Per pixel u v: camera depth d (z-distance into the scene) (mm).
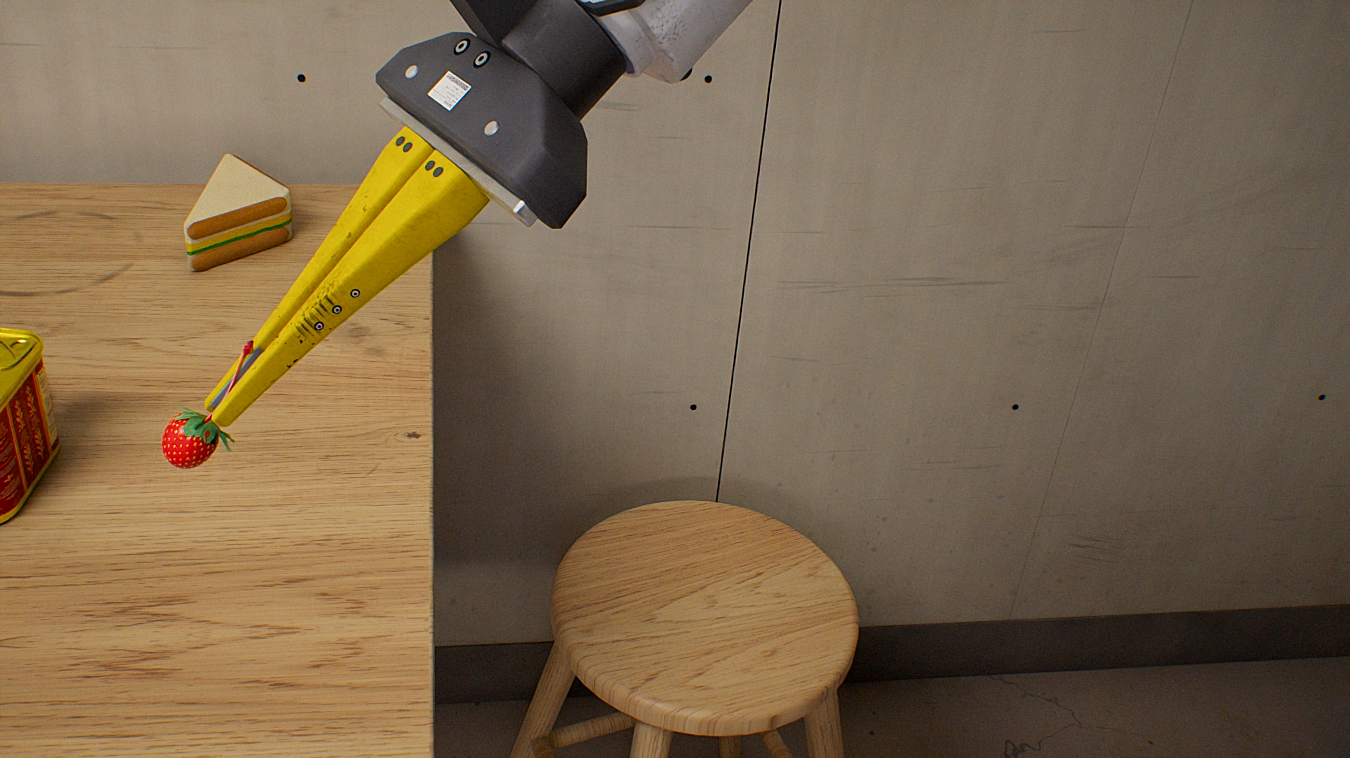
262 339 493
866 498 1602
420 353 1022
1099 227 1435
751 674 1163
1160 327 1521
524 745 1428
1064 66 1325
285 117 1246
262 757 692
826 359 1482
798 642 1200
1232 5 1314
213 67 1211
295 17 1196
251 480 880
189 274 1096
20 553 806
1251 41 1338
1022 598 1733
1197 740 1732
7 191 1195
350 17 1203
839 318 1454
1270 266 1495
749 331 1447
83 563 803
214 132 1244
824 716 1235
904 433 1555
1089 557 1709
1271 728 1758
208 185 1134
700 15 479
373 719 718
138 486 866
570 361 1437
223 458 897
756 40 1267
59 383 956
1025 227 1422
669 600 1236
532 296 1387
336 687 735
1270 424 1625
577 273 1379
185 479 876
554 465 1511
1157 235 1451
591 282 1387
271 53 1211
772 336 1455
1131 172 1403
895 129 1338
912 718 1729
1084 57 1323
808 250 1402
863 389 1512
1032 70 1323
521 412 1465
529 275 1373
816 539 1628
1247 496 1687
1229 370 1570
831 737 1248
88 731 698
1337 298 1532
